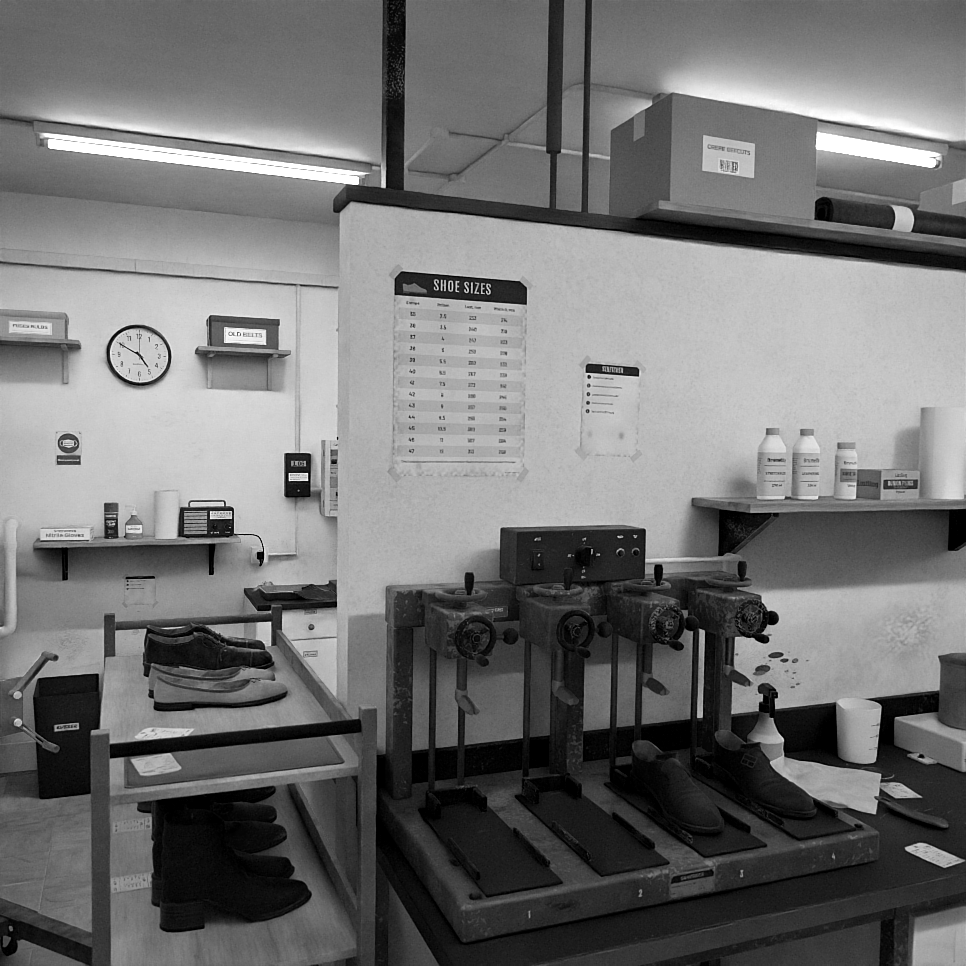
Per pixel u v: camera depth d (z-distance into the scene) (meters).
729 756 1.872
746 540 2.095
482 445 1.951
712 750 2.074
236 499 4.691
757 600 1.849
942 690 2.283
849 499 2.147
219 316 4.393
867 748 2.197
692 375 2.137
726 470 2.186
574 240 2.007
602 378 2.048
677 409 2.127
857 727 2.194
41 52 2.691
